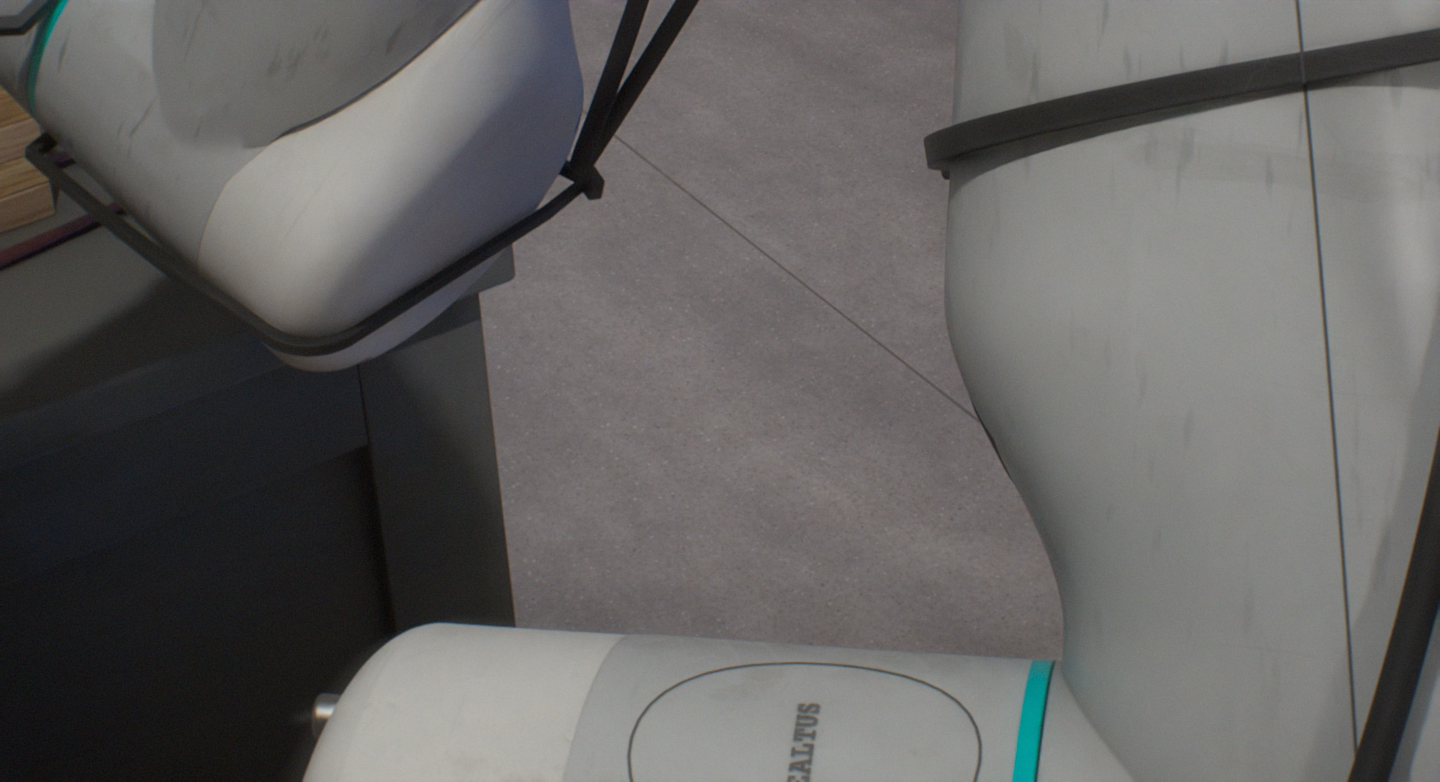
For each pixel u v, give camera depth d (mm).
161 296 1069
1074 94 379
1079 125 377
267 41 602
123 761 1123
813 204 2834
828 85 3037
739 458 2480
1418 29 364
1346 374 362
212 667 1130
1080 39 379
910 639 2267
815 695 400
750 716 395
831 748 388
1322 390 362
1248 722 367
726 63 3085
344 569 1149
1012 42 390
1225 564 368
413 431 1129
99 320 1056
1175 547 373
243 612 1128
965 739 389
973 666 412
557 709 397
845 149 2923
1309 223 363
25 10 634
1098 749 386
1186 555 372
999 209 391
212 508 1098
